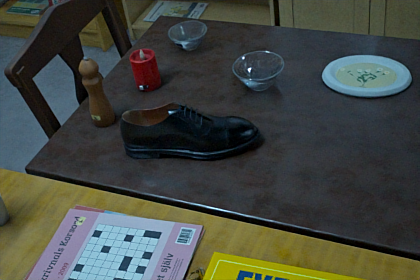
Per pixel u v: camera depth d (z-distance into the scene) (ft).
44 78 10.357
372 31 8.894
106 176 4.534
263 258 3.739
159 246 3.885
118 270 3.786
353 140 4.466
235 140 4.443
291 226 3.950
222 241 3.882
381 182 4.122
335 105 4.792
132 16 10.697
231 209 4.121
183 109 4.552
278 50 5.473
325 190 4.136
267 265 3.514
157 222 4.041
